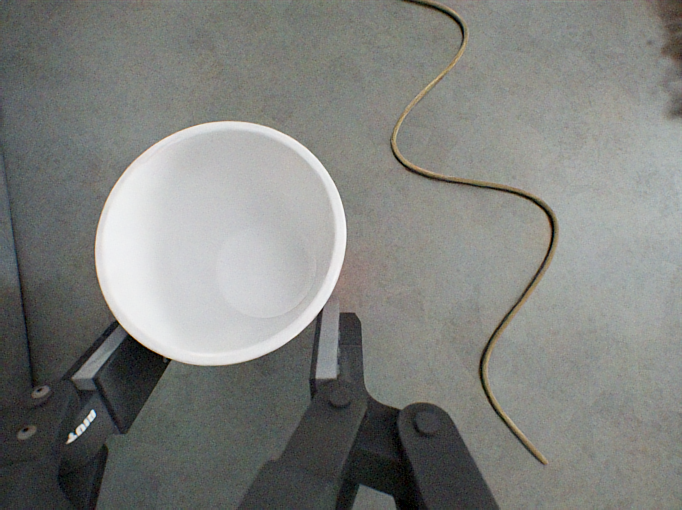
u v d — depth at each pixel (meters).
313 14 0.181
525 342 0.147
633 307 0.149
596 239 0.155
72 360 0.149
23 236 0.161
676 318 0.148
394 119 0.168
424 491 0.060
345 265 0.155
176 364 0.148
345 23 0.180
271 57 0.177
